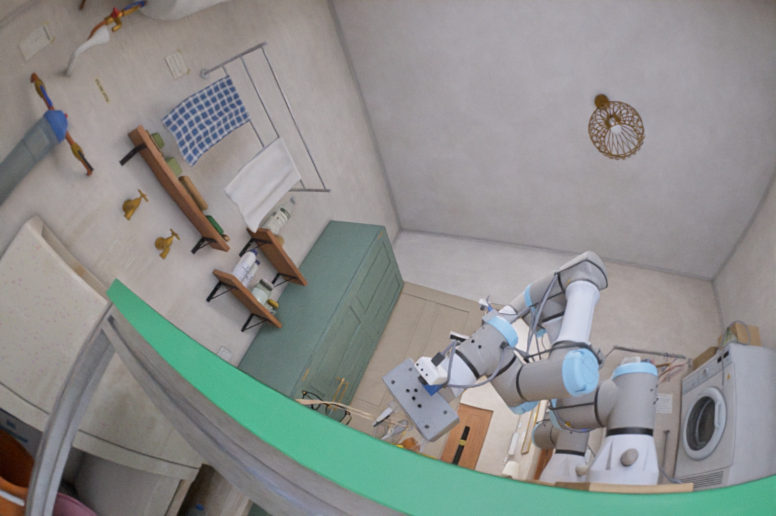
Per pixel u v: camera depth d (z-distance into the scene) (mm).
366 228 1794
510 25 1205
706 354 1121
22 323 229
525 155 1832
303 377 1252
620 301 1884
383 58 1673
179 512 808
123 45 576
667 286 1786
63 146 512
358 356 1721
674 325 1573
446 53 1501
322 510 135
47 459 167
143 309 276
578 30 1041
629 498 79
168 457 511
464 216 2524
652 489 193
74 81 467
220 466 154
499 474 4107
